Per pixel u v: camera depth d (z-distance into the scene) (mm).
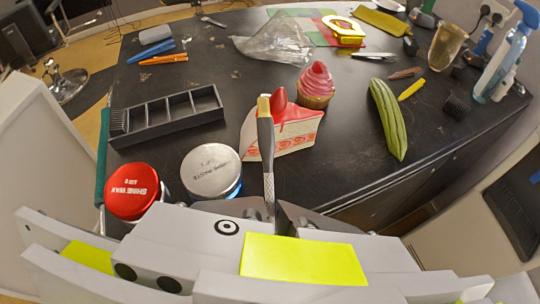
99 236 72
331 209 320
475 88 437
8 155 527
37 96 594
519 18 471
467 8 652
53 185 746
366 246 76
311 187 304
